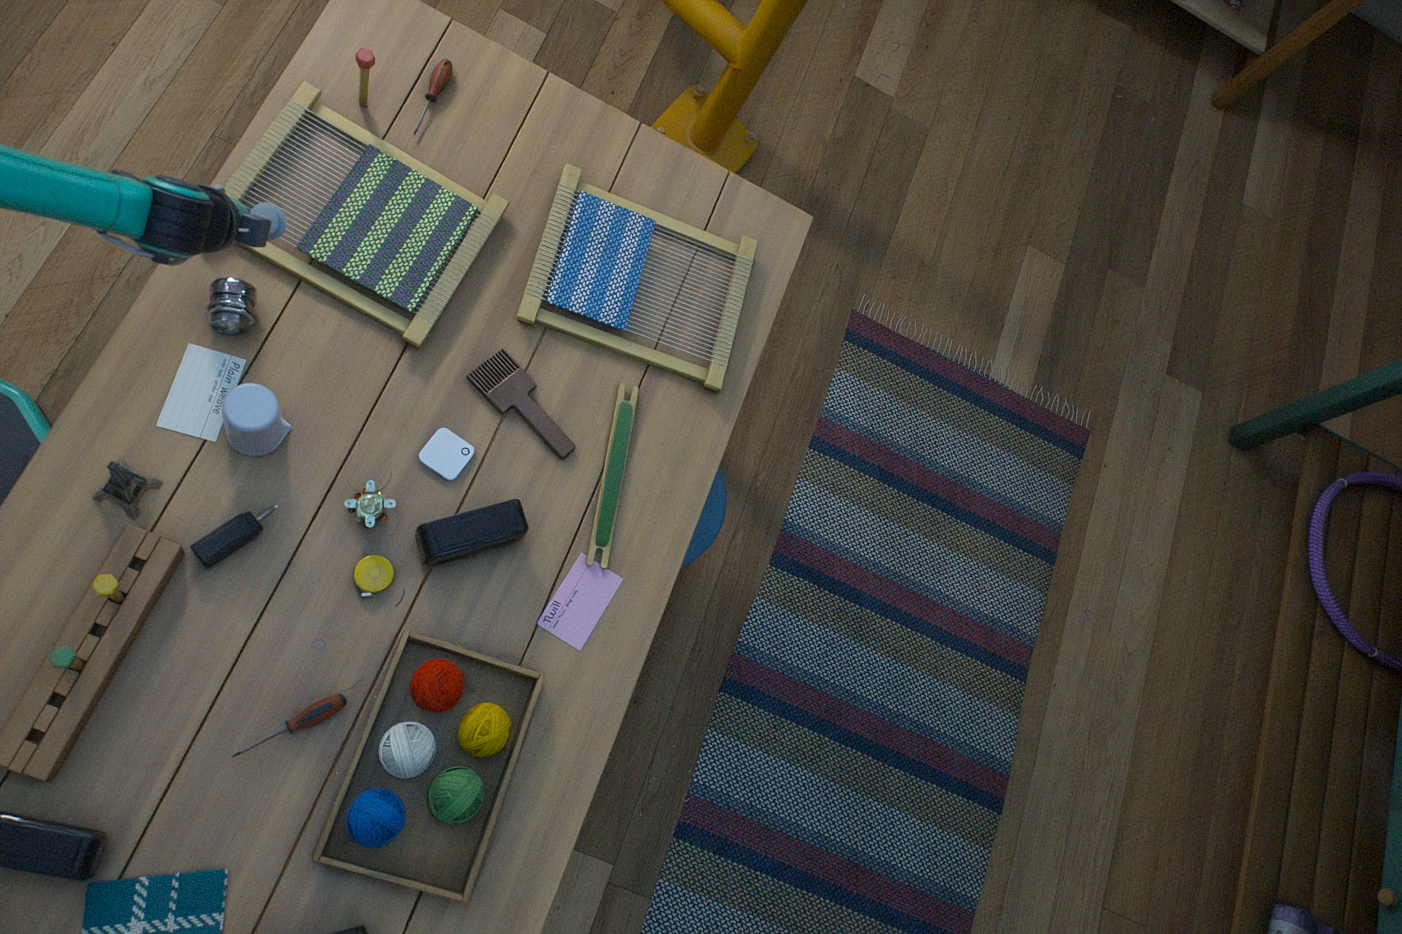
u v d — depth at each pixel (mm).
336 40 1726
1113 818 2650
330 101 1695
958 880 2473
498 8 2696
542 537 1619
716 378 1751
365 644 1500
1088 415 2953
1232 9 3284
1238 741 2827
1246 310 3248
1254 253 3321
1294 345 3272
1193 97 3417
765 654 2466
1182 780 2741
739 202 1891
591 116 1840
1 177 950
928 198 2977
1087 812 2631
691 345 1786
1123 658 2782
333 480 1547
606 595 1625
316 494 1532
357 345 1607
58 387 2148
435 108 1750
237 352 1549
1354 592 2786
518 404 1647
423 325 1616
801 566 2554
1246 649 2914
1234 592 2953
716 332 1808
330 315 1606
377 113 1715
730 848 2324
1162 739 2756
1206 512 2996
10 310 2157
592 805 2261
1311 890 2515
